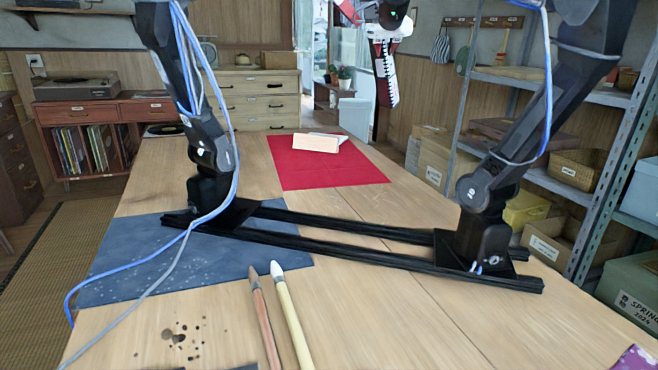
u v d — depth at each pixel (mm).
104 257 600
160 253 616
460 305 528
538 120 445
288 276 575
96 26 2432
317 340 460
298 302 522
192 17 2592
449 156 2254
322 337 465
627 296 1339
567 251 1550
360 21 702
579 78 398
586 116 1751
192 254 616
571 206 1880
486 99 2341
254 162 1044
